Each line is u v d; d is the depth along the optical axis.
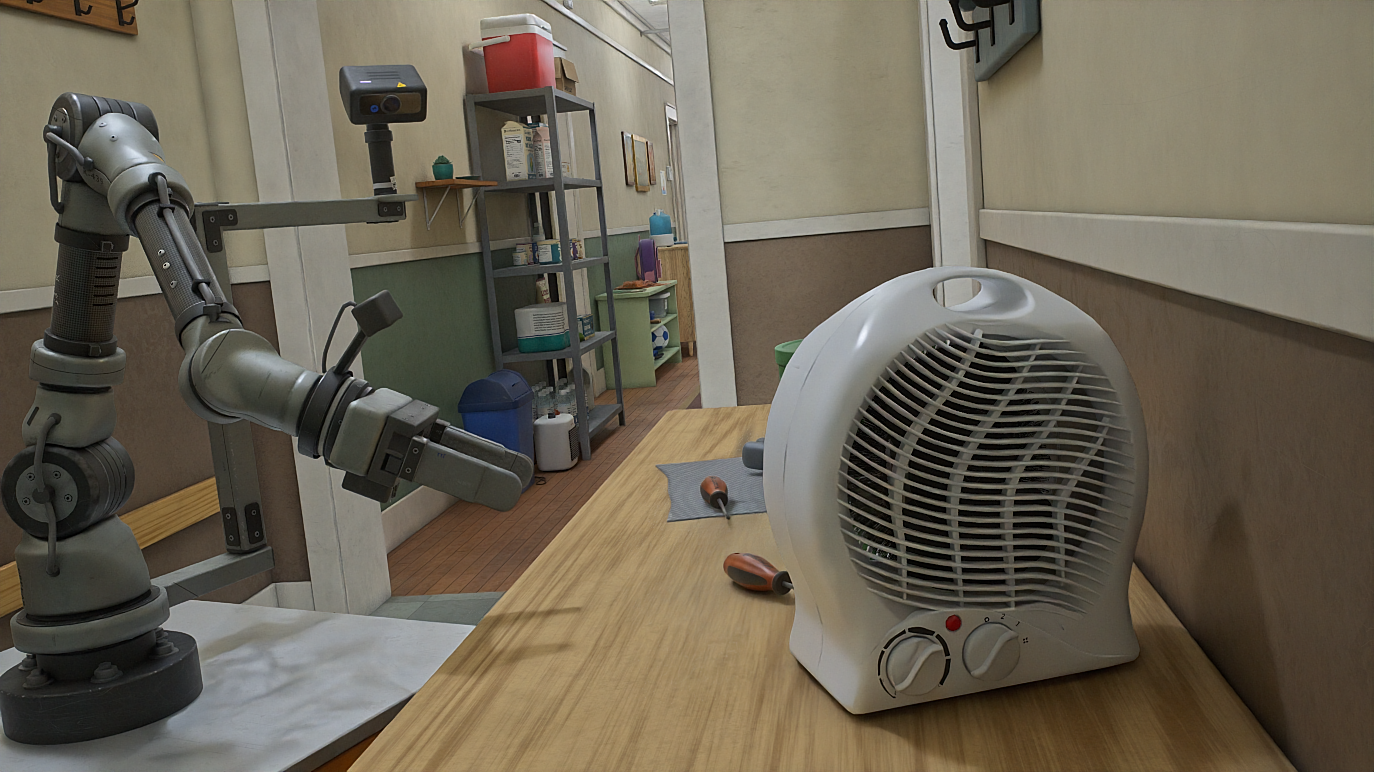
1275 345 0.594
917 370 0.695
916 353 0.673
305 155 3.379
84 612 1.089
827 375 0.685
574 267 5.659
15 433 2.476
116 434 2.808
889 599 0.686
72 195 1.044
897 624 0.684
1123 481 0.715
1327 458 0.537
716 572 1.001
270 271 3.322
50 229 2.626
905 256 3.121
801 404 0.705
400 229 4.649
